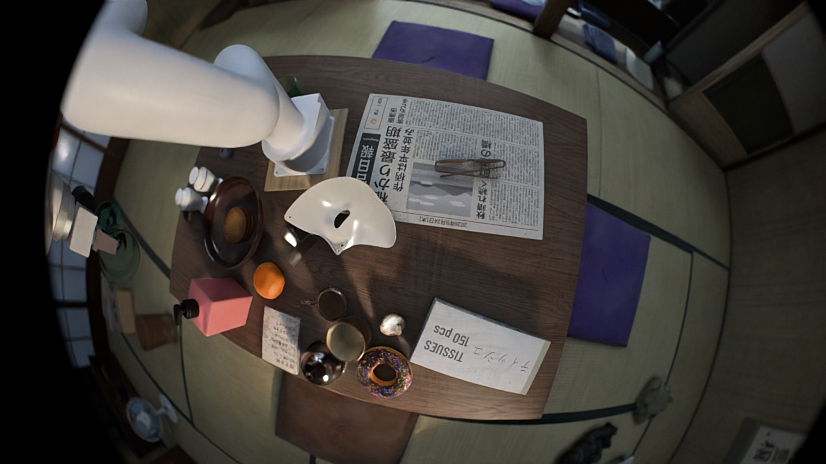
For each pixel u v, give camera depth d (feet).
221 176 1.260
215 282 0.943
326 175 1.367
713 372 2.700
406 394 1.227
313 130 1.156
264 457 1.518
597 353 2.522
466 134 1.553
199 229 1.157
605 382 2.462
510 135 1.600
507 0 3.292
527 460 2.118
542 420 2.270
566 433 2.258
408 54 2.696
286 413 1.700
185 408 1.266
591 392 2.413
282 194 1.329
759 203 2.599
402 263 1.374
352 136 1.463
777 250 1.859
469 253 1.439
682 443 2.279
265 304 1.186
